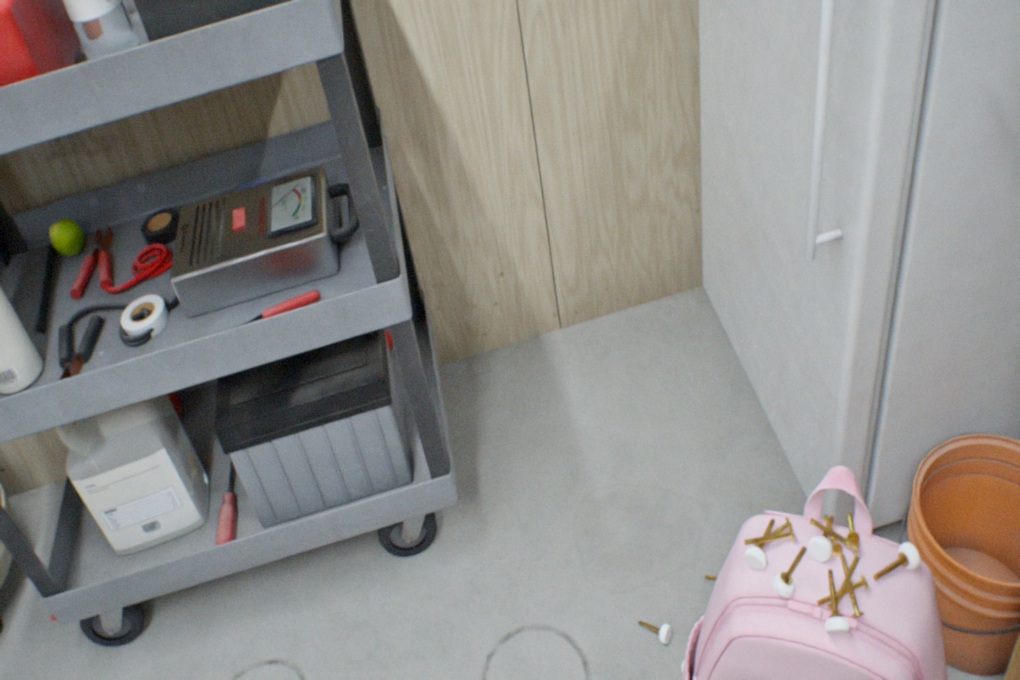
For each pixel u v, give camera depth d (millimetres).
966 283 1084
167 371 1137
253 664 1415
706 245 1644
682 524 1446
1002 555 1292
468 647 1370
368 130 1438
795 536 955
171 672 1431
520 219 1628
